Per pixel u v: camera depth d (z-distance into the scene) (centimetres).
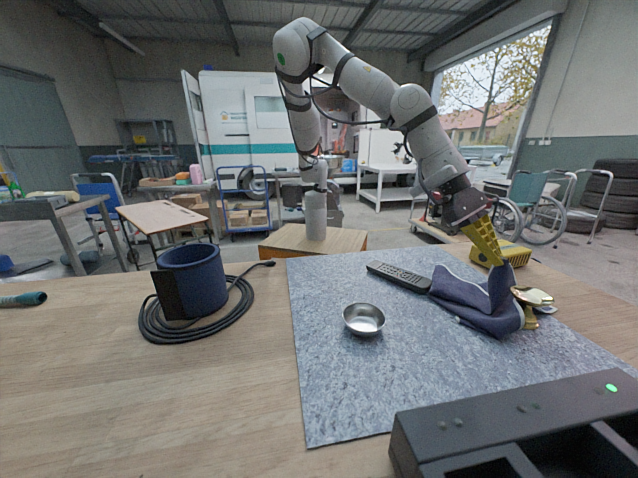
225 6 499.4
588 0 381.9
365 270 62.2
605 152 378.9
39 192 188.3
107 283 58.9
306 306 48.8
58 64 499.2
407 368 35.1
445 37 616.9
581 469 22.1
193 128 406.7
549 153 456.3
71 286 57.9
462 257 69.0
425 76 797.2
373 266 60.3
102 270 244.3
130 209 209.1
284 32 50.5
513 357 36.5
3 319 47.0
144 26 582.5
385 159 507.1
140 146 751.6
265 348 39.3
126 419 29.4
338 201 262.3
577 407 22.9
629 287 201.5
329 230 111.8
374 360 36.5
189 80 395.2
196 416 29.6
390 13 538.3
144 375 35.0
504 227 315.7
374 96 47.8
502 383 32.7
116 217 253.0
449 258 67.8
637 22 335.5
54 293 55.2
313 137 73.7
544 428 21.2
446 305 47.0
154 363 37.0
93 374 35.3
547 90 451.3
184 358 37.7
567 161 429.2
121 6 497.6
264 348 39.3
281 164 503.9
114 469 24.8
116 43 650.4
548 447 22.1
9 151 387.2
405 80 808.7
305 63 54.7
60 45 507.7
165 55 677.6
